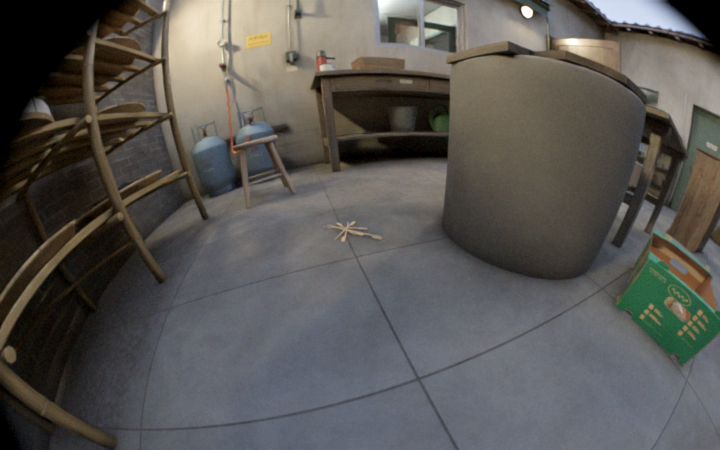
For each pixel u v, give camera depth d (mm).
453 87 411
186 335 420
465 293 510
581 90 207
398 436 285
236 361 379
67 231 175
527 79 249
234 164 1576
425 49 1333
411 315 467
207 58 732
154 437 217
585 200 365
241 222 910
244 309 488
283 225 831
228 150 1321
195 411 285
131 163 735
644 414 222
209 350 394
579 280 532
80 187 345
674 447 133
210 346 402
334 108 1561
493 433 276
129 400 257
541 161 353
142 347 376
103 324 419
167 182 758
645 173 442
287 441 272
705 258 683
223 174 1345
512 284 528
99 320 432
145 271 665
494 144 397
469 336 420
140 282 604
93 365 288
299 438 278
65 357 247
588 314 436
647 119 308
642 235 812
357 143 1881
